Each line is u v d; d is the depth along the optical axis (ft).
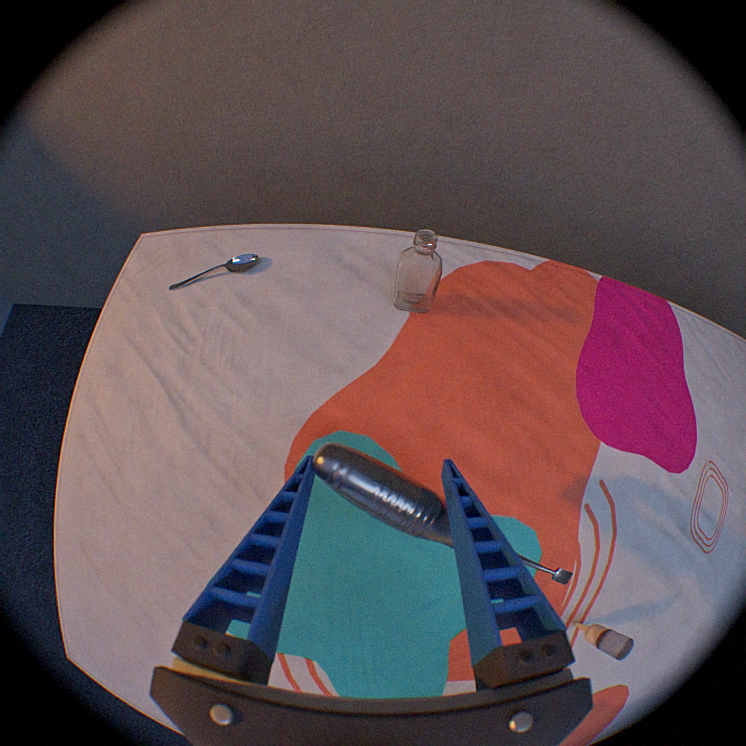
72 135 0.987
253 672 0.174
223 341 1.054
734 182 0.609
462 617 0.734
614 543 0.777
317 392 0.990
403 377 1.005
